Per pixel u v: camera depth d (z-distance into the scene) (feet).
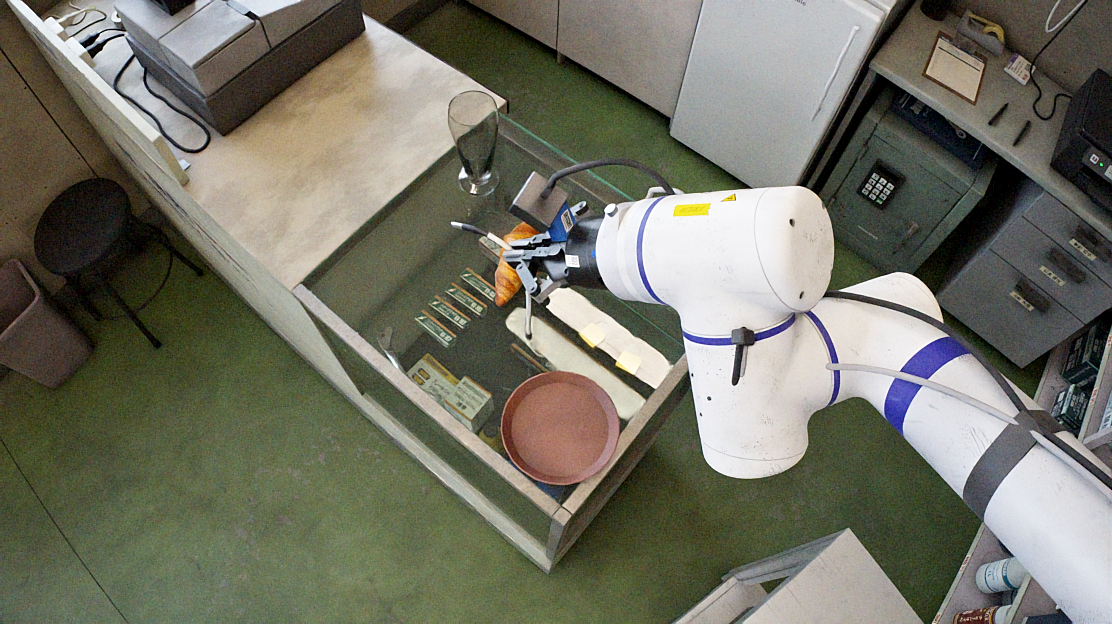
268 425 5.977
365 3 7.431
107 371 6.134
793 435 1.858
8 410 5.882
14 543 5.297
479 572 5.483
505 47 8.207
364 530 5.600
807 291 1.643
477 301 4.132
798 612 3.202
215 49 3.299
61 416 5.896
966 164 5.467
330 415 6.046
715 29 5.905
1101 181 4.515
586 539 5.635
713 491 5.844
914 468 5.957
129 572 5.292
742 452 1.864
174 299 6.517
